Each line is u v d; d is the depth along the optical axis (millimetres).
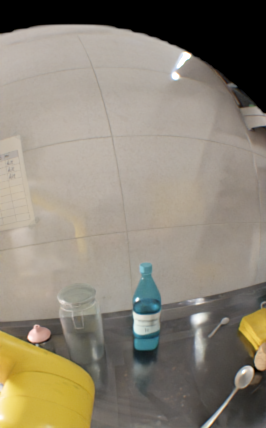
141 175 600
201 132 509
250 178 537
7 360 195
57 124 554
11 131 566
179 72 395
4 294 788
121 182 615
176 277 717
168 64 383
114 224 666
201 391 423
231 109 417
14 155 595
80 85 488
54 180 626
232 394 341
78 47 393
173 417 383
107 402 482
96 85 484
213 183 577
